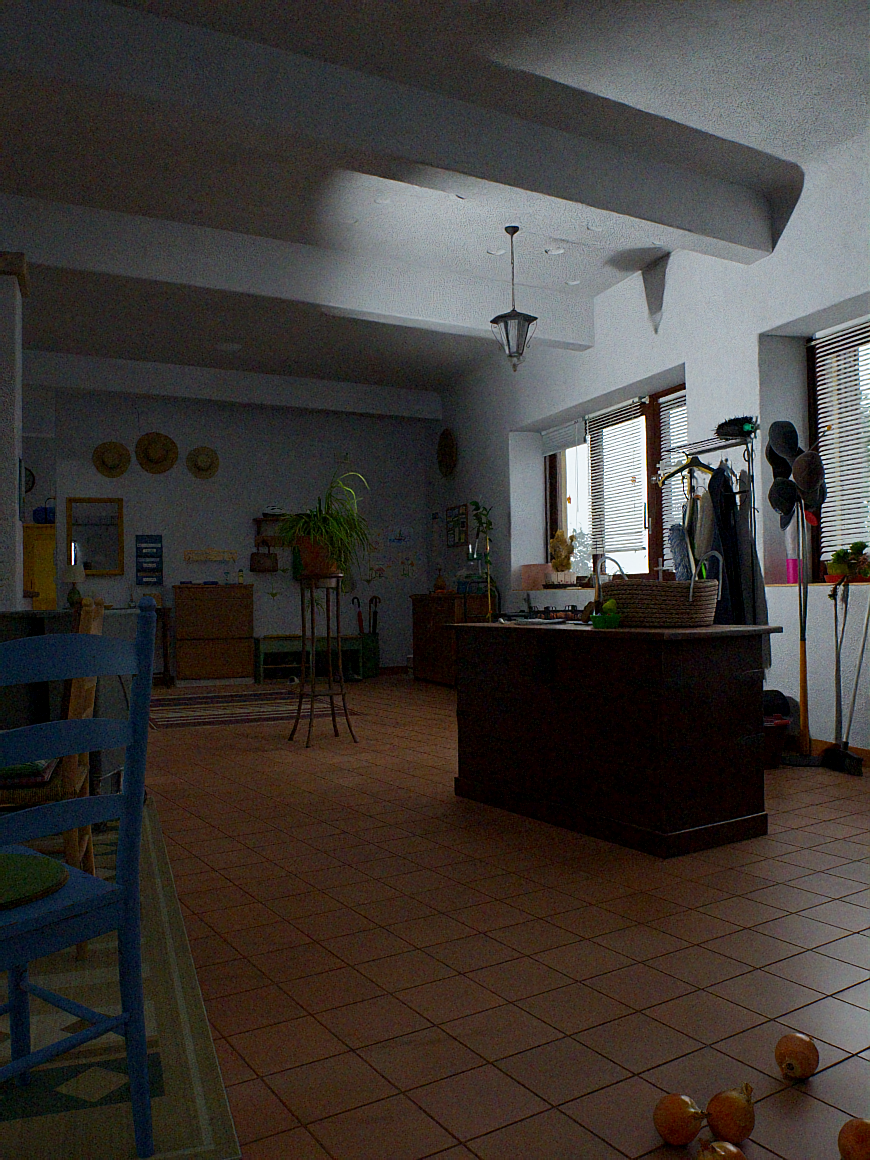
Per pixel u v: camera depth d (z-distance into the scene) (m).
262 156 4.815
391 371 9.414
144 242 5.544
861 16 3.639
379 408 10.050
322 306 6.174
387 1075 1.801
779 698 5.214
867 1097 1.670
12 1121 1.631
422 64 3.985
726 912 2.682
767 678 5.486
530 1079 1.777
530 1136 1.584
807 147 4.781
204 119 3.737
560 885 2.974
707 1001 2.099
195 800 4.298
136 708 1.523
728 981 2.205
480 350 8.648
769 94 4.252
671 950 2.409
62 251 5.305
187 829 3.761
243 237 5.859
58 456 9.594
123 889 1.521
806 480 4.818
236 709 7.707
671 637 3.199
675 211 4.982
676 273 6.268
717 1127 1.528
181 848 3.476
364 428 10.728
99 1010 2.091
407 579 10.884
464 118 4.305
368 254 6.278
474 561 9.633
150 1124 1.537
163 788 4.575
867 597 4.761
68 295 6.799
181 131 3.831
